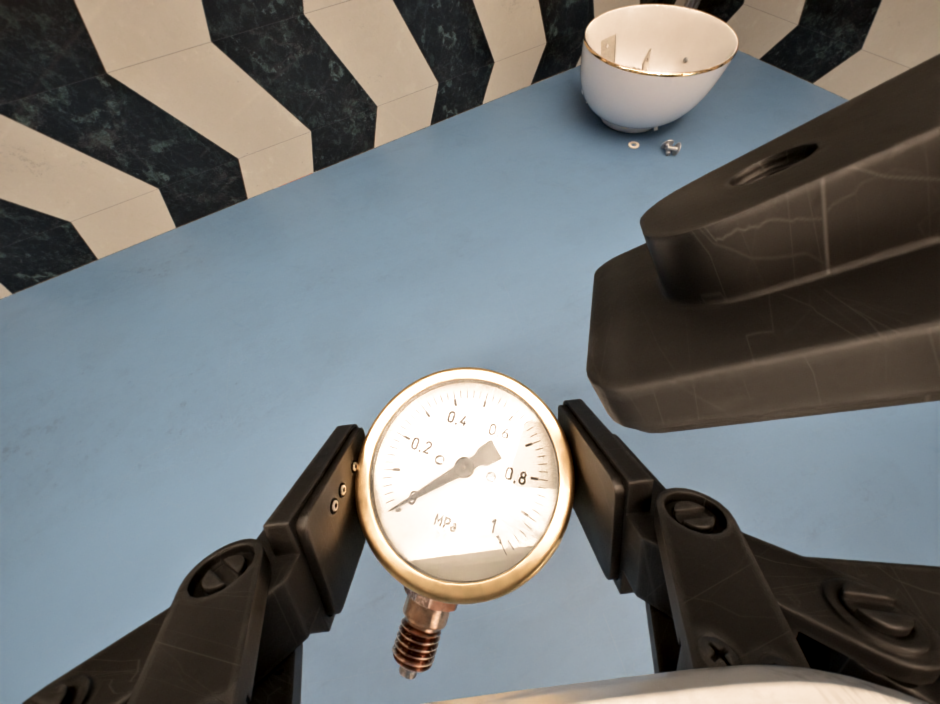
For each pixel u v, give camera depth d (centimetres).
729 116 47.6
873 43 43.7
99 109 31.3
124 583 25.1
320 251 39.5
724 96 49.9
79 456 29.7
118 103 31.6
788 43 50.4
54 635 23.8
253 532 26.2
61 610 24.5
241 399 31.4
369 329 34.3
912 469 26.0
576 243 38.2
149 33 29.4
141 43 29.6
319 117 41.5
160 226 41.5
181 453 29.4
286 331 34.6
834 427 27.7
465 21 41.8
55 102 29.6
